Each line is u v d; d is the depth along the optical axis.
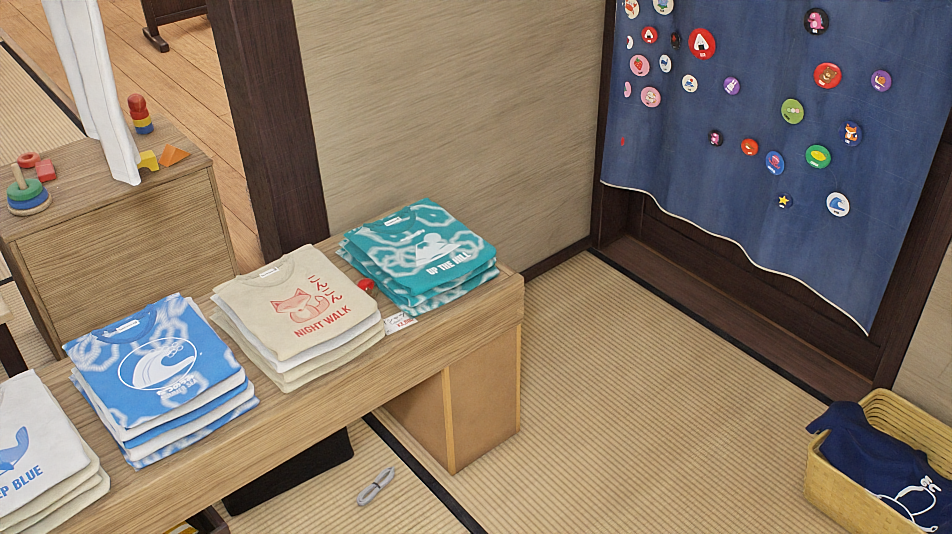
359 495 1.992
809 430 1.932
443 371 1.823
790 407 2.184
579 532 1.913
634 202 2.677
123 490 1.422
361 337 1.642
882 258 1.877
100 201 2.106
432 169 2.130
